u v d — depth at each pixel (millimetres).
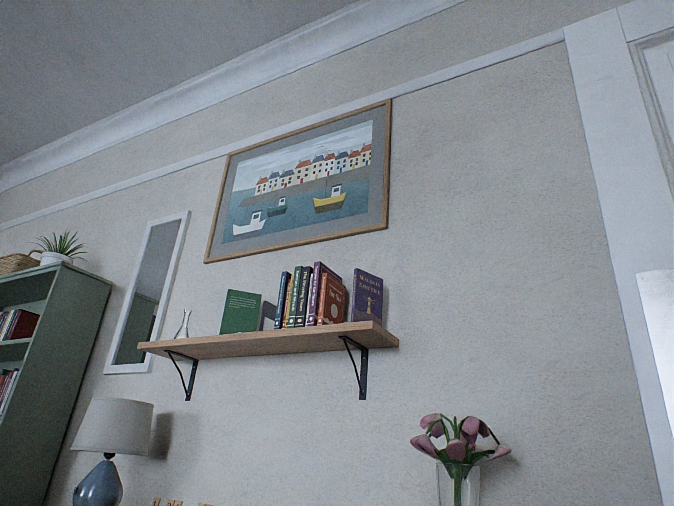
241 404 1649
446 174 1636
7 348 2166
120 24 2370
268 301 1796
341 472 1363
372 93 2017
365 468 1333
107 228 2652
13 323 2269
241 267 1955
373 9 2154
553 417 1155
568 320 1234
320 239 1773
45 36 2475
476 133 1648
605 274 1238
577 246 1305
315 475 1398
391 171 1770
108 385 2054
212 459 1609
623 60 978
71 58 2599
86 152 3212
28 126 3174
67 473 1942
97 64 2624
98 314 2259
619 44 999
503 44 1764
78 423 2045
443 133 1723
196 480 1605
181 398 1804
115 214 2675
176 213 2370
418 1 2073
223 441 1619
